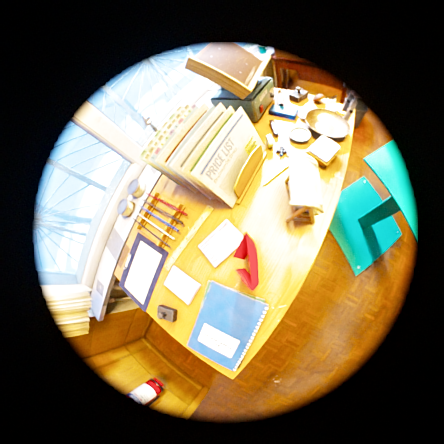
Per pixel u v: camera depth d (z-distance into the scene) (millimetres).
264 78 513
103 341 826
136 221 683
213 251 547
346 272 958
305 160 363
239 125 434
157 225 664
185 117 472
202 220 593
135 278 643
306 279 1052
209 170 428
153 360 1111
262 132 604
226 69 412
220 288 505
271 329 437
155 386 727
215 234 558
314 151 488
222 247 539
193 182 491
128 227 730
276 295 459
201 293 536
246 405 891
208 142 428
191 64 338
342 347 815
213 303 501
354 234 979
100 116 431
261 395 893
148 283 614
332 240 1044
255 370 985
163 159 454
